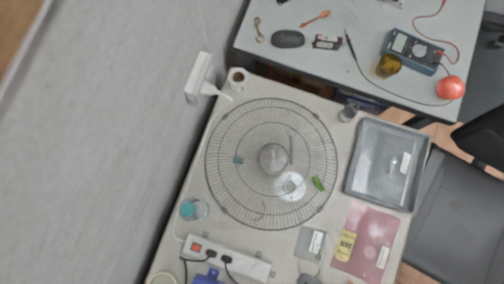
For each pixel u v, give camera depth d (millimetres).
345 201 1054
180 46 742
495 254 1321
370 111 1849
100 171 578
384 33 1114
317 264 1016
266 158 993
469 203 1354
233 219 1038
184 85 863
